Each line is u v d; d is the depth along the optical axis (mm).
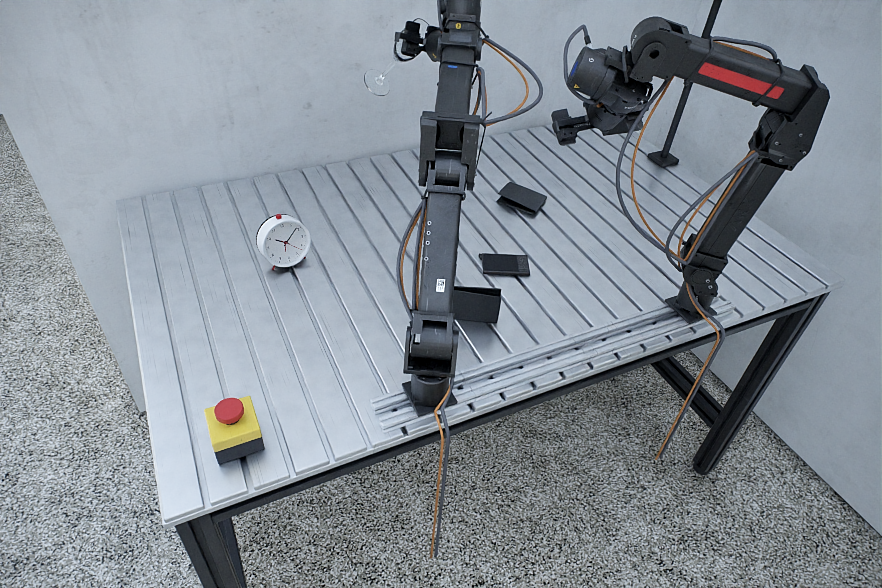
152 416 965
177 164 1440
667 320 1168
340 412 990
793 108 894
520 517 1699
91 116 1298
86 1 1171
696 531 1702
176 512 851
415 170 1560
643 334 1135
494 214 1435
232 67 1356
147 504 1668
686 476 1829
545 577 1582
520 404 1093
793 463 1887
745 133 1785
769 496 1797
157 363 1045
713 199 1537
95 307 1586
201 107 1381
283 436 954
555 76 1750
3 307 2181
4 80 1196
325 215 1413
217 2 1264
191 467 903
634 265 1321
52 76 1224
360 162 1574
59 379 1962
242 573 1324
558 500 1745
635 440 1913
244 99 1411
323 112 1514
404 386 1004
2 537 1586
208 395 1001
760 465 1874
